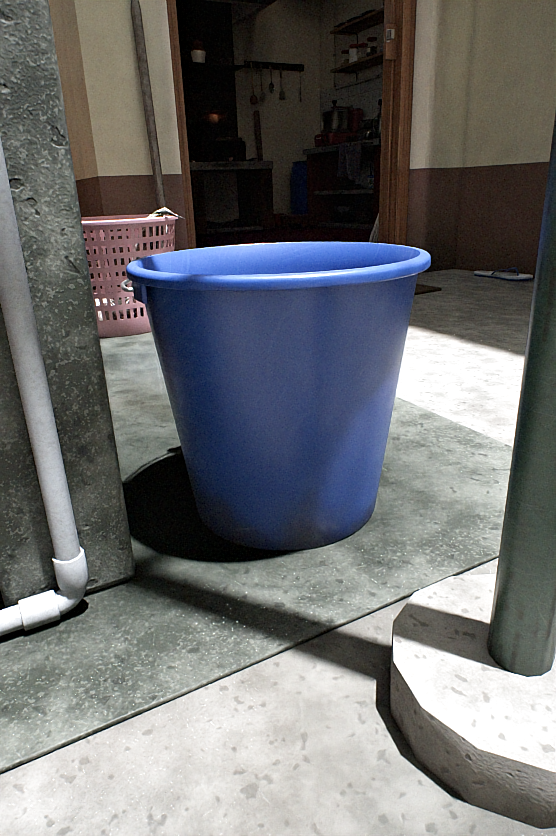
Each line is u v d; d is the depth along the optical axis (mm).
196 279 461
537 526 338
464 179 2397
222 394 518
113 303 1642
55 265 436
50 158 412
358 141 4808
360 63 5100
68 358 462
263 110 5811
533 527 339
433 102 2226
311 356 490
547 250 293
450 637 414
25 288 410
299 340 481
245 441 535
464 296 1918
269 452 536
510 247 2266
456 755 347
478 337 1406
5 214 388
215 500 596
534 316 309
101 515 519
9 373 444
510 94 2124
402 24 2161
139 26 1643
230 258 713
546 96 2001
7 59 381
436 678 380
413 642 411
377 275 468
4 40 377
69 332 456
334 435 537
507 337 1395
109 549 534
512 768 327
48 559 508
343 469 563
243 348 488
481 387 1063
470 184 2375
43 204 419
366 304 487
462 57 2224
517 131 2131
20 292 407
